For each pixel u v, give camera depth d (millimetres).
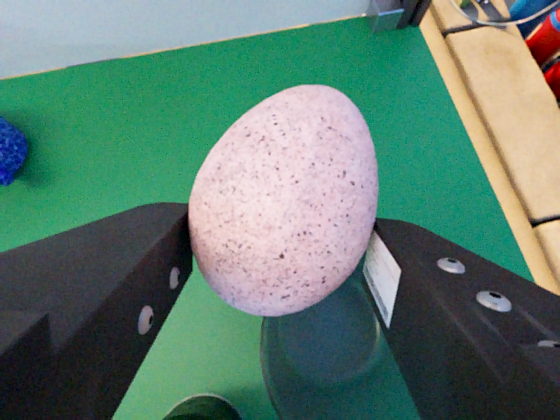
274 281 87
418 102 490
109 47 475
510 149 1212
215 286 97
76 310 53
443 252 89
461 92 1323
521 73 1312
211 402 343
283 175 85
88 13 420
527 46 1387
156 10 439
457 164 462
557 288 1107
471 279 76
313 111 95
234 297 94
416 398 71
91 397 55
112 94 477
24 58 458
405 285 81
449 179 455
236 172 88
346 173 90
